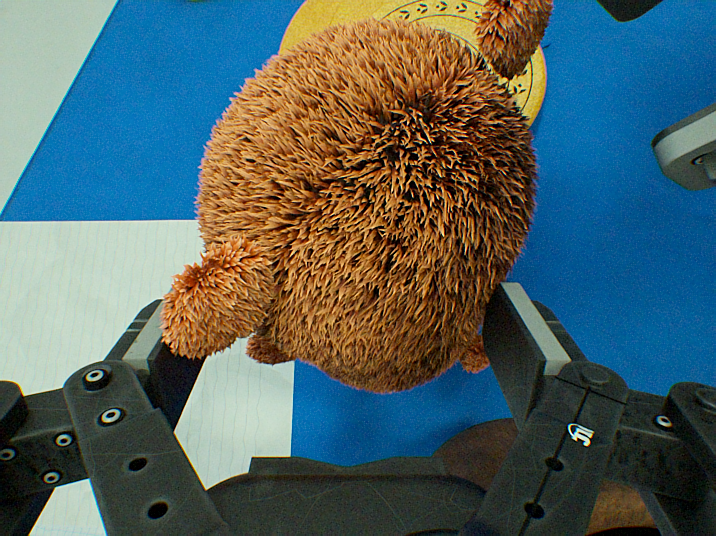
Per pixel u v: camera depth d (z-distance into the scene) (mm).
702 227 326
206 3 399
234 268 92
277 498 68
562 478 65
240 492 69
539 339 104
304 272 100
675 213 329
